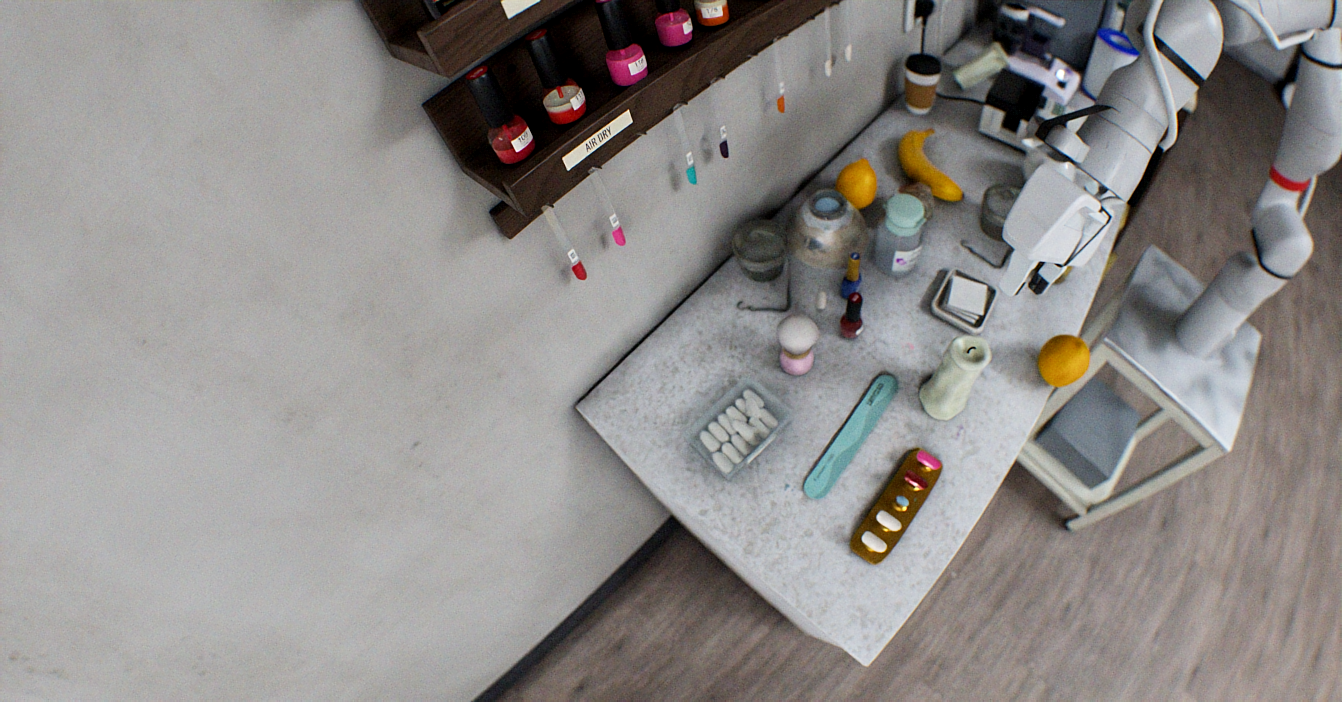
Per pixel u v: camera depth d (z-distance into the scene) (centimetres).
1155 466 104.6
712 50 35.4
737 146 61.1
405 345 42.8
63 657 22.8
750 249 71.7
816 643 109.3
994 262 63.3
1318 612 57.0
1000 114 70.5
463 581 71.6
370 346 40.1
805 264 69.9
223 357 30.0
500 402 56.4
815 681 104.3
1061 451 99.7
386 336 40.8
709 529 54.4
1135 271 74.0
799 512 53.2
